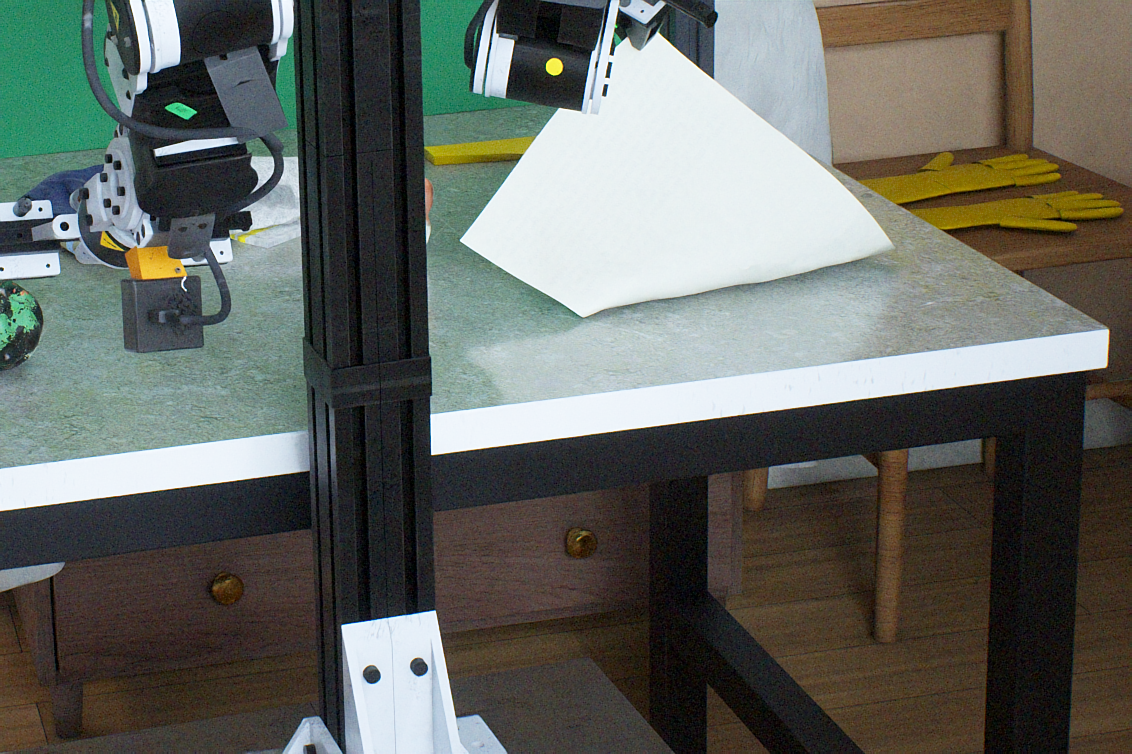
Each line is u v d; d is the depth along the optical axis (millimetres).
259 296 1971
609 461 1773
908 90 3306
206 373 1814
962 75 3317
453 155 2297
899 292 1921
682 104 1947
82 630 2765
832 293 1925
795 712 2350
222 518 1717
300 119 1560
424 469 1583
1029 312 1867
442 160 2296
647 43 1933
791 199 1930
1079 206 2972
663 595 2598
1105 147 3386
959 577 3124
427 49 2446
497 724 1824
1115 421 3482
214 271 1521
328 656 1635
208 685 2932
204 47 1282
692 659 2537
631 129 1943
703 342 1834
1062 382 1842
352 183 1534
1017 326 1840
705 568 2595
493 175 2261
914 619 3021
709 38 2467
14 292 1823
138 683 2944
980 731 2761
